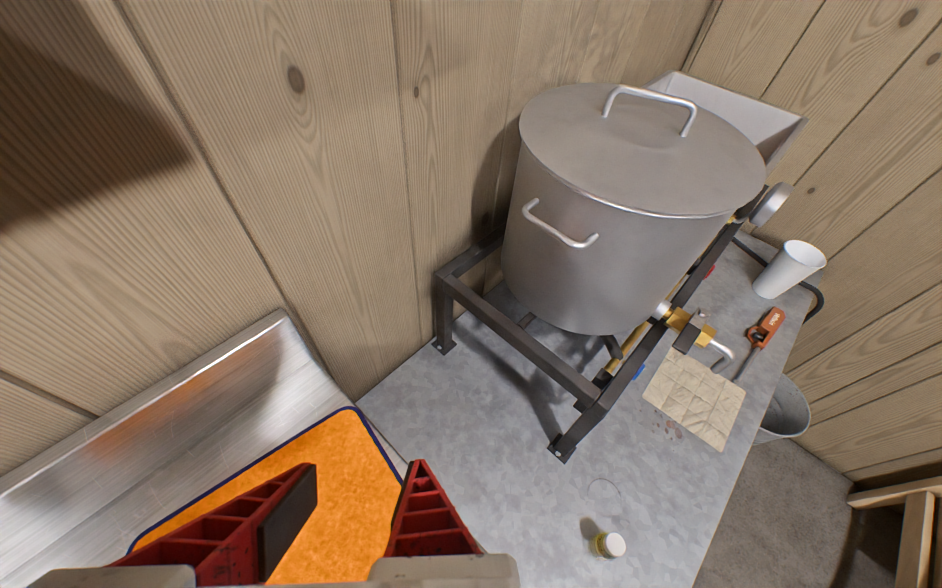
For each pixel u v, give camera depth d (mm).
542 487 632
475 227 654
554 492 628
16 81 193
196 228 304
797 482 1299
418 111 405
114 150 238
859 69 773
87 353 297
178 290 323
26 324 257
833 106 829
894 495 1136
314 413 446
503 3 406
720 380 780
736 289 947
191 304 339
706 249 969
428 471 113
